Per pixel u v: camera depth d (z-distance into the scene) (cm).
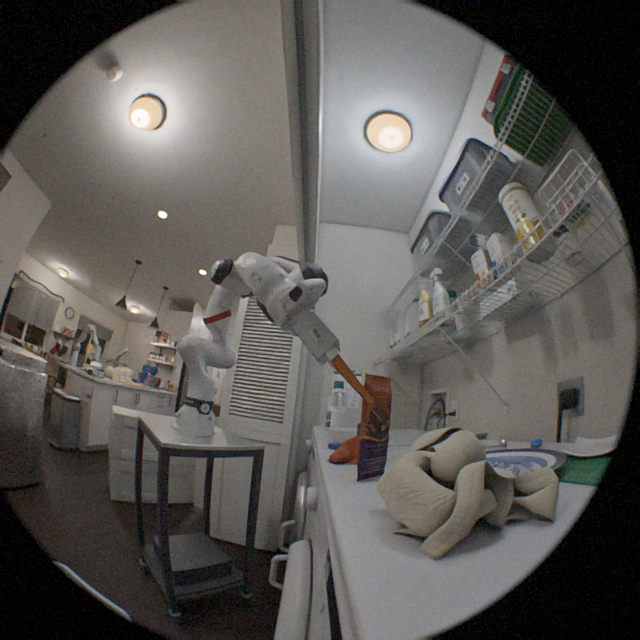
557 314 43.5
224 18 37.6
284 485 119.7
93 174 133.1
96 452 170.1
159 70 62.8
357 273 184.8
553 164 31.0
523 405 55.1
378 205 173.6
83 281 376.0
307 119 62.1
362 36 48.8
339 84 82.8
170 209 195.3
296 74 45.6
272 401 139.5
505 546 6.9
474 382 91.3
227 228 224.1
